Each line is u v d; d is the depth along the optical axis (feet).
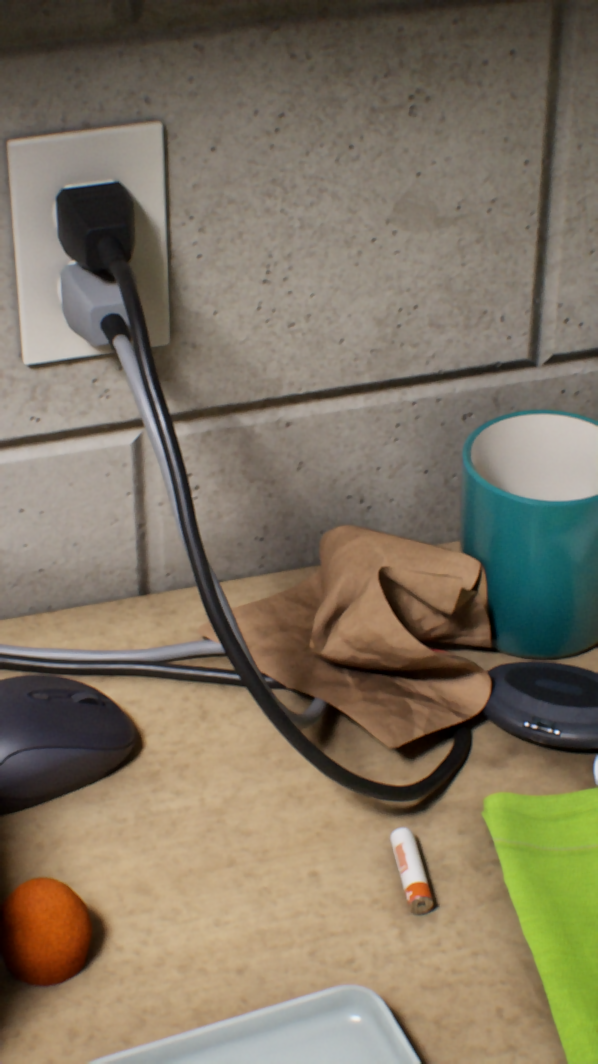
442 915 3.147
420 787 3.279
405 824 3.298
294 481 3.720
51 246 3.327
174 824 3.295
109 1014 2.994
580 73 3.441
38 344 3.414
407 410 3.705
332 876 3.209
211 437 3.623
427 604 3.448
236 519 3.729
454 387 3.707
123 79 3.228
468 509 3.526
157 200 3.335
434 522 3.855
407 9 3.296
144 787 3.360
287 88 3.312
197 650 3.591
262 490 3.711
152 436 3.147
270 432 3.651
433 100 3.394
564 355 3.735
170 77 3.248
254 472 3.686
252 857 3.240
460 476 3.815
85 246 3.209
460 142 3.449
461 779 3.378
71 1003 3.009
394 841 3.229
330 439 3.693
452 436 3.762
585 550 3.480
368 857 3.241
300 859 3.237
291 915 3.146
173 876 3.207
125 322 3.297
